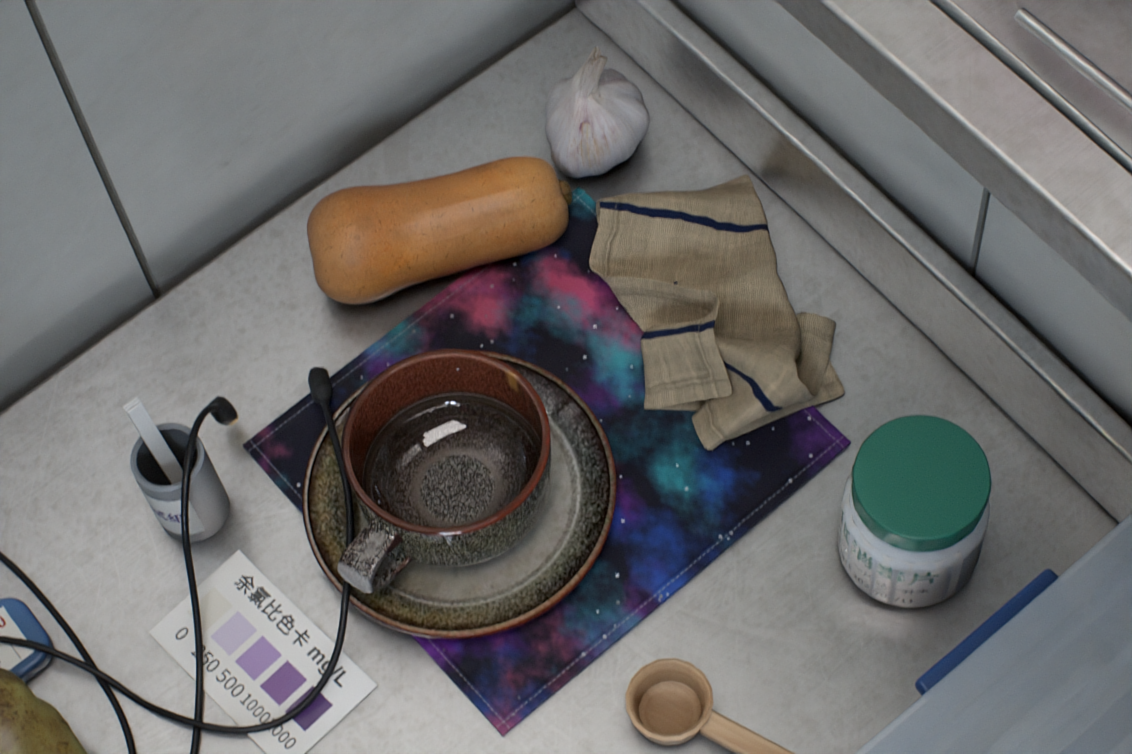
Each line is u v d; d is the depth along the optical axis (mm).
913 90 510
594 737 966
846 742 957
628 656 983
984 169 505
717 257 1076
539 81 1140
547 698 974
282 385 1061
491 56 1165
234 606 1004
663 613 992
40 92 933
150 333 1080
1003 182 501
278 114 1070
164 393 1063
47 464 1047
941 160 966
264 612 1002
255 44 1017
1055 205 489
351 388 1055
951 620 982
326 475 1016
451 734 970
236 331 1077
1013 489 1012
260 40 1017
